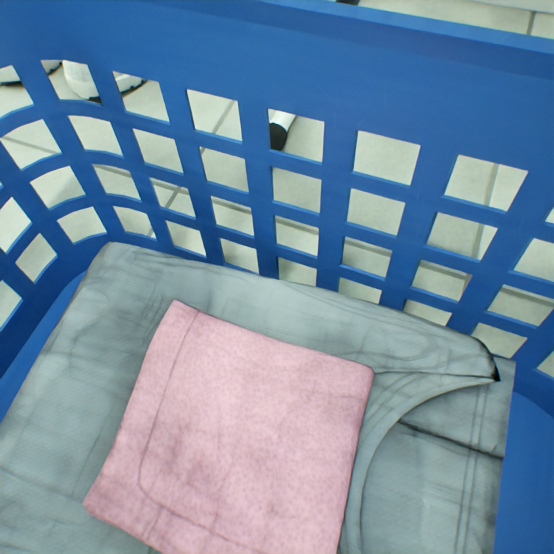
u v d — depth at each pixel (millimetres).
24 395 375
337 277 431
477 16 707
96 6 349
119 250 431
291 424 322
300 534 290
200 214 450
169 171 430
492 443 338
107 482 311
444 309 404
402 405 348
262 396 334
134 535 294
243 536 292
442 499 328
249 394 335
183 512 300
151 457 319
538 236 327
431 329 371
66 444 350
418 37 275
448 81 286
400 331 371
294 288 399
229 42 326
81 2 352
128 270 419
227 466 313
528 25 689
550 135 282
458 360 357
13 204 592
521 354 402
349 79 309
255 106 350
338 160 351
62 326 402
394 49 286
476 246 513
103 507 303
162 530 295
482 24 697
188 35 335
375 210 547
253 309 392
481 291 376
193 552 288
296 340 376
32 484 338
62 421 359
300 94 329
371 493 334
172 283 410
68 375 377
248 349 349
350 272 420
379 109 314
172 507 302
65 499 331
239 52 327
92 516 325
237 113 643
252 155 380
